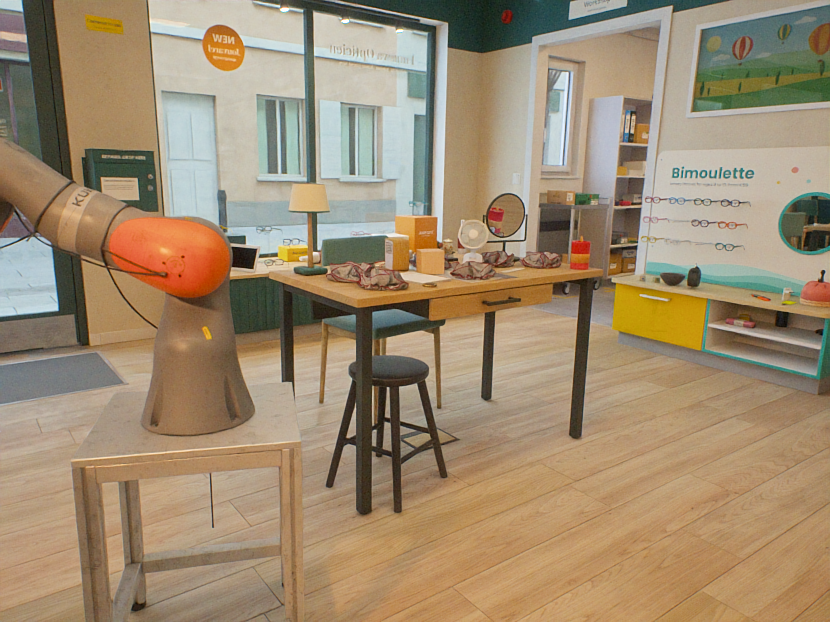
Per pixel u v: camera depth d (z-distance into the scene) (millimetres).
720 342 3907
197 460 1254
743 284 3907
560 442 2717
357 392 2034
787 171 3640
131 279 4139
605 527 2070
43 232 1257
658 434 2824
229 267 1344
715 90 3945
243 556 1688
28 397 3135
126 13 3850
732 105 3873
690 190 4110
